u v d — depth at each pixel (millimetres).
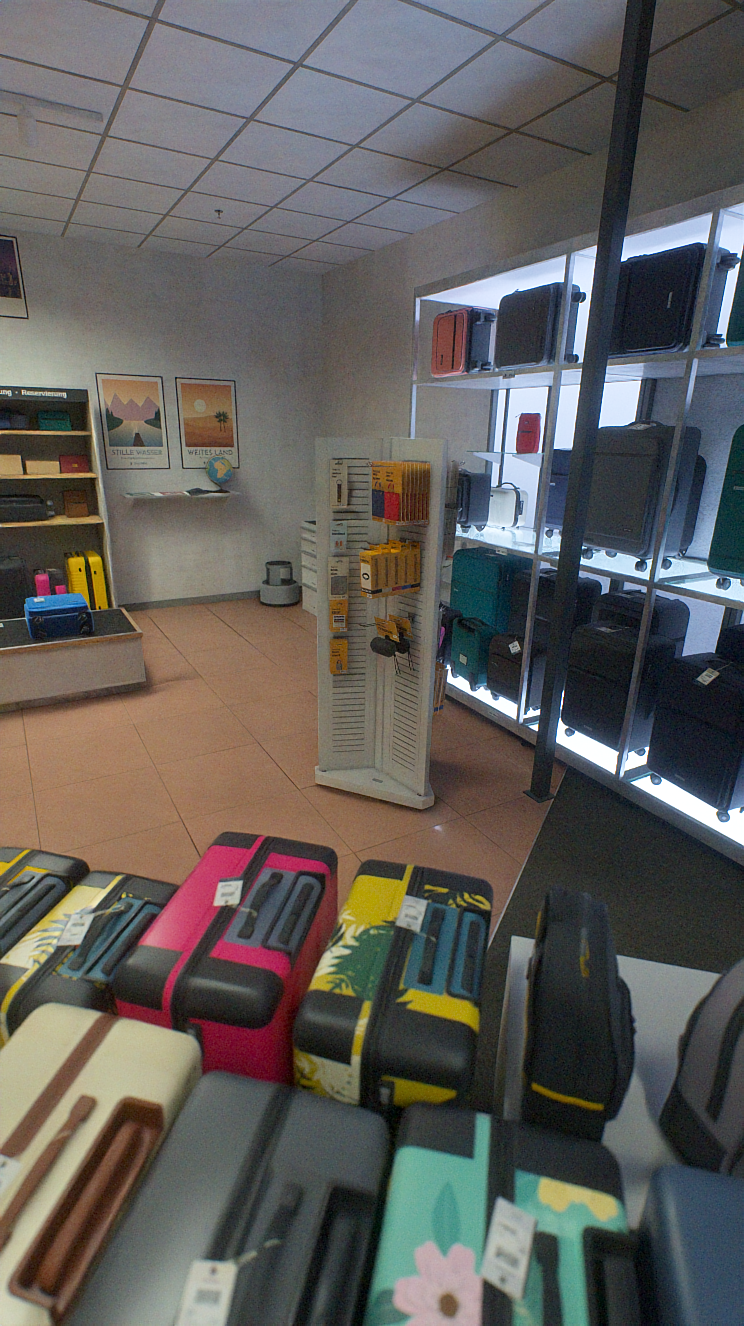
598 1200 872
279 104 3051
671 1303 790
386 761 3245
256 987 1193
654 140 3209
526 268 3191
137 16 2415
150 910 1540
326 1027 1123
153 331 5774
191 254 5708
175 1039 1090
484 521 4069
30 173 3943
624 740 3070
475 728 4024
